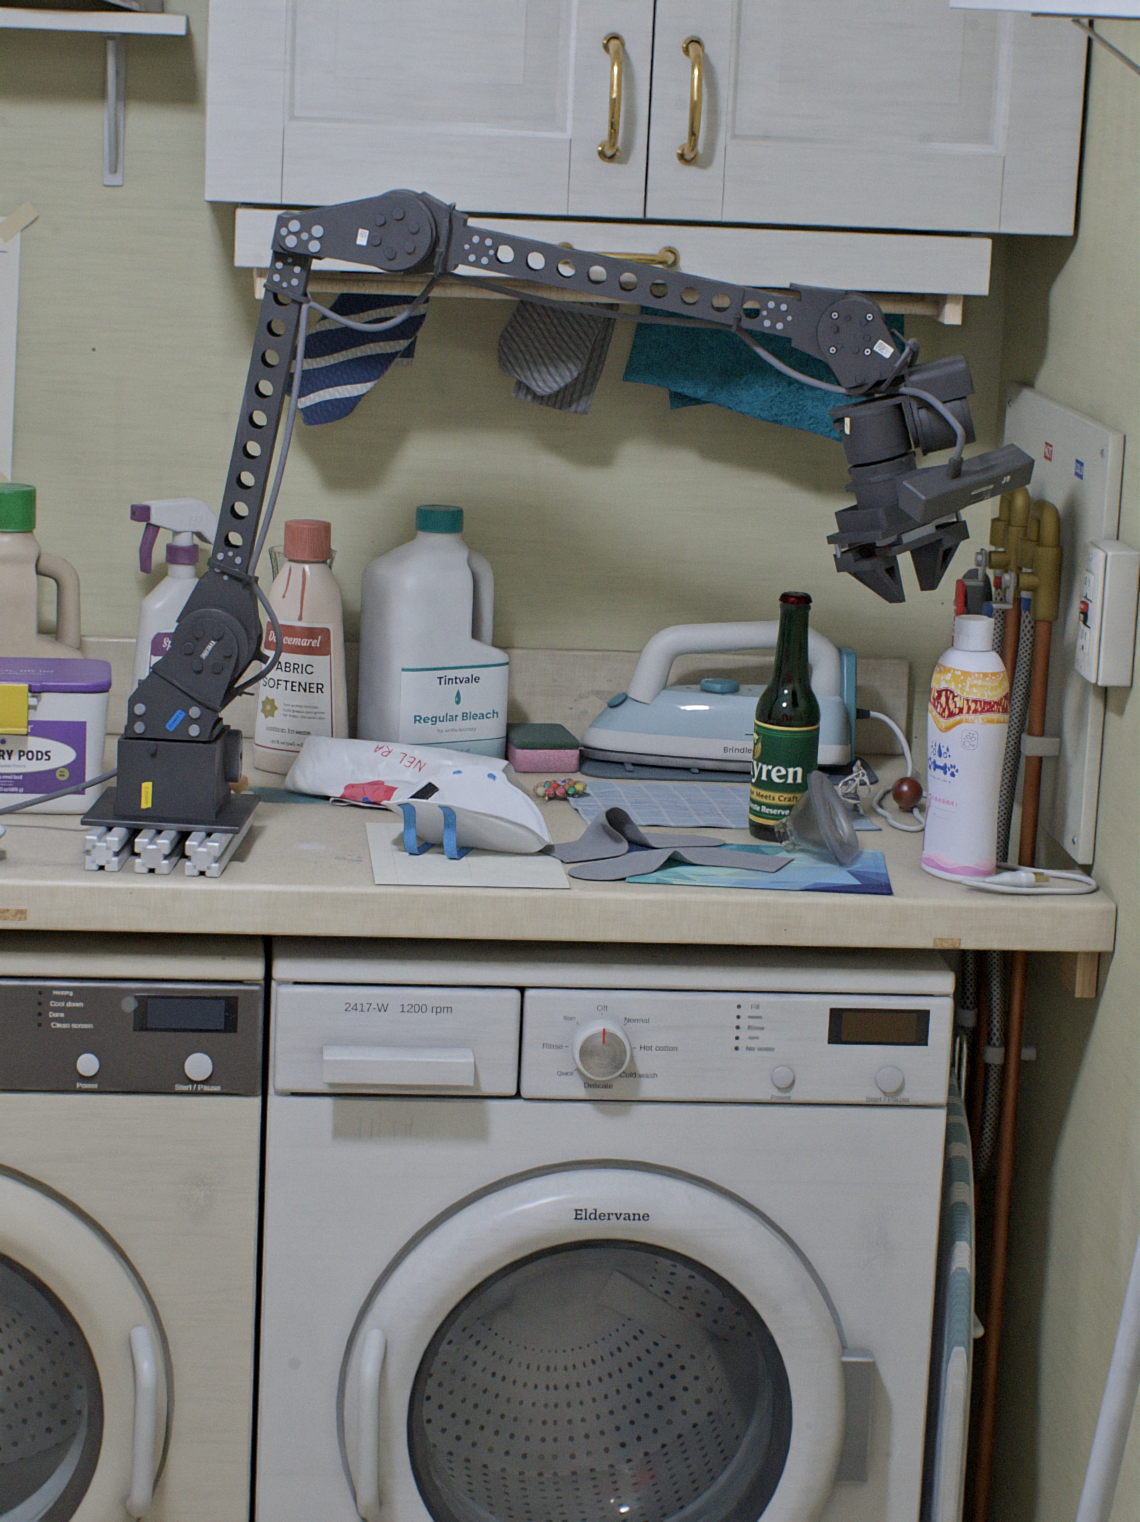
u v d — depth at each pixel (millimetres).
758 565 3852
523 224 3437
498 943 3332
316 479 3793
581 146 3431
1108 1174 3293
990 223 3479
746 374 3670
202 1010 3248
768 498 3838
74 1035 3243
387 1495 3309
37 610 3618
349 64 3399
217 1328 3313
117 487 3777
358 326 3232
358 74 3401
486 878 3264
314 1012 3258
